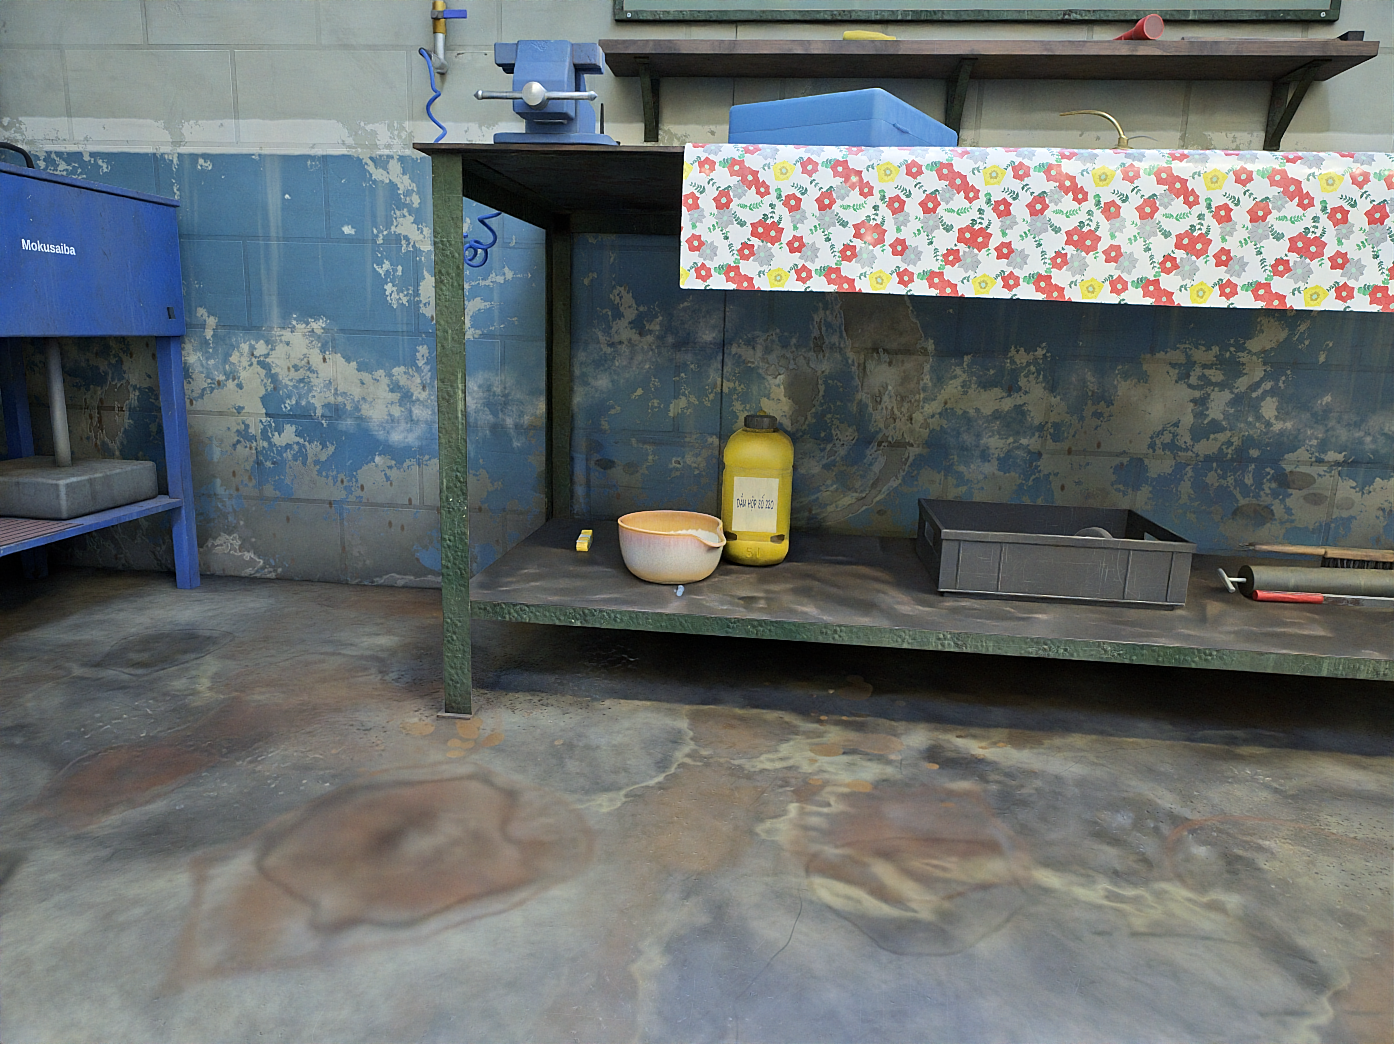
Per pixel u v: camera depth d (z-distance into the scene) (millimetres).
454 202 1338
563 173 1484
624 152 1288
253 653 1755
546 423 2019
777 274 1269
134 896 1015
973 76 1835
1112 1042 852
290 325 2115
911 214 1235
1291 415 1917
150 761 1321
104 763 1309
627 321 2029
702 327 2014
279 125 2026
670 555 1543
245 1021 841
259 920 982
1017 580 1540
